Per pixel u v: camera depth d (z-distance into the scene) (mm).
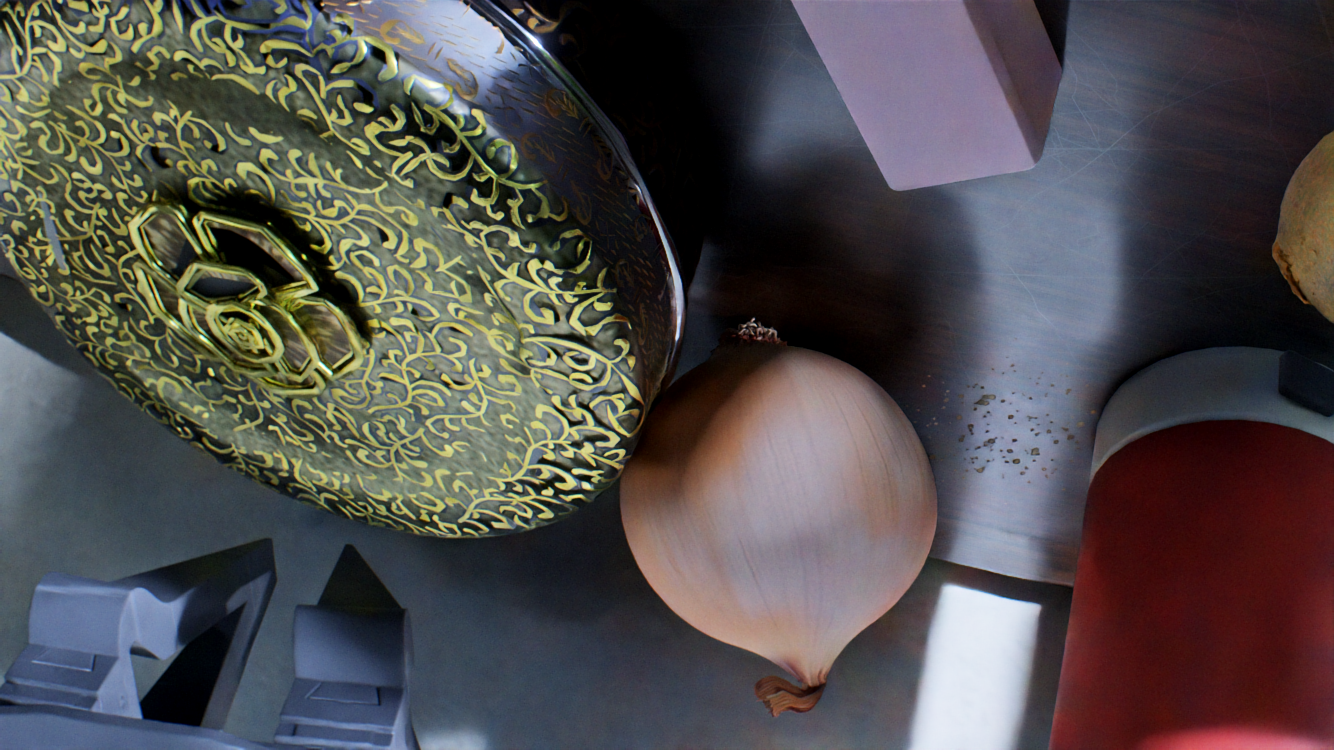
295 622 217
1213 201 324
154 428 442
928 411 392
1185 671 293
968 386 382
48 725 169
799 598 334
